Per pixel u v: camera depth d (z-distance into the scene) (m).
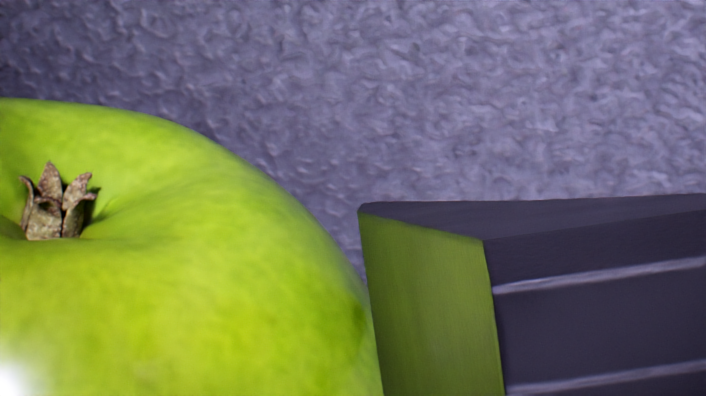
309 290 0.171
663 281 0.098
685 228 0.102
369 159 0.203
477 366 0.113
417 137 0.201
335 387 0.169
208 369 0.160
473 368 0.114
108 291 0.160
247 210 0.175
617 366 0.099
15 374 0.154
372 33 0.196
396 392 0.156
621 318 0.099
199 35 0.199
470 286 0.110
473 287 0.109
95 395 0.155
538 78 0.195
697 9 0.187
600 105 0.195
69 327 0.156
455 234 0.112
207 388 0.159
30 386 0.154
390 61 0.197
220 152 0.187
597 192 0.200
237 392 0.161
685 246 0.100
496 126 0.198
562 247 0.101
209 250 0.168
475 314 0.110
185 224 0.171
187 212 0.173
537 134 0.198
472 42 0.194
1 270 0.159
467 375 0.117
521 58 0.194
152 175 0.182
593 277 0.098
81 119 0.187
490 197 0.203
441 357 0.127
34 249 0.163
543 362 0.099
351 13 0.195
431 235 0.122
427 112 0.199
